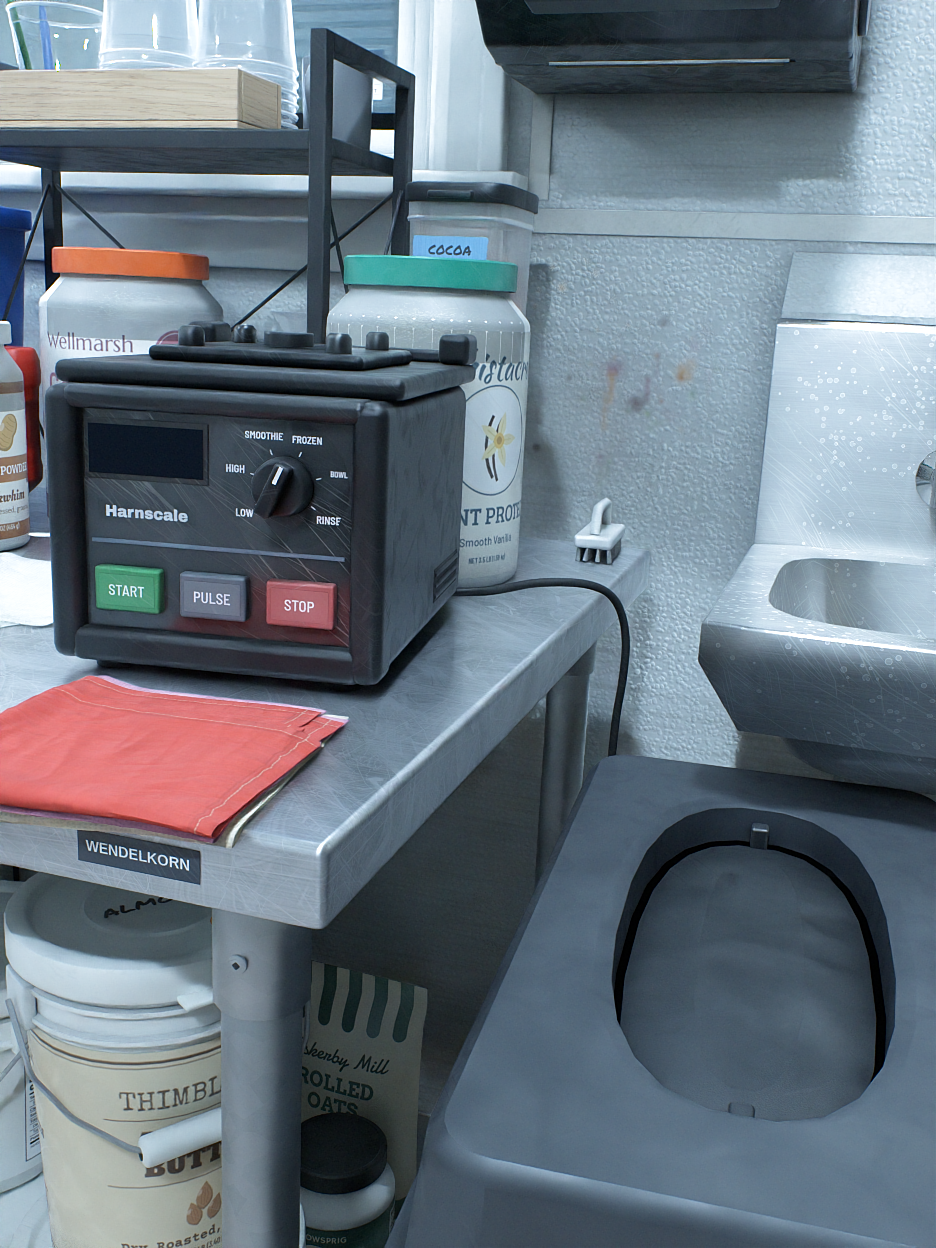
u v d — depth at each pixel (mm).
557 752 1210
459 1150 519
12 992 716
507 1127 533
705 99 1193
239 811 529
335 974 1220
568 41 1055
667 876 851
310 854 519
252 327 850
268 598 704
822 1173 514
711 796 915
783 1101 600
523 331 979
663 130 1212
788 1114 592
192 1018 699
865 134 1157
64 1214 747
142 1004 679
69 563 718
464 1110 543
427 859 1478
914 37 1126
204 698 680
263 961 586
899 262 1162
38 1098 739
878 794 934
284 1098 615
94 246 1416
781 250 1202
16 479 1059
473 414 955
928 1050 605
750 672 868
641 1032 659
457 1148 520
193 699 677
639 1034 658
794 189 1186
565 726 1202
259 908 533
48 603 873
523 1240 506
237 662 714
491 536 993
